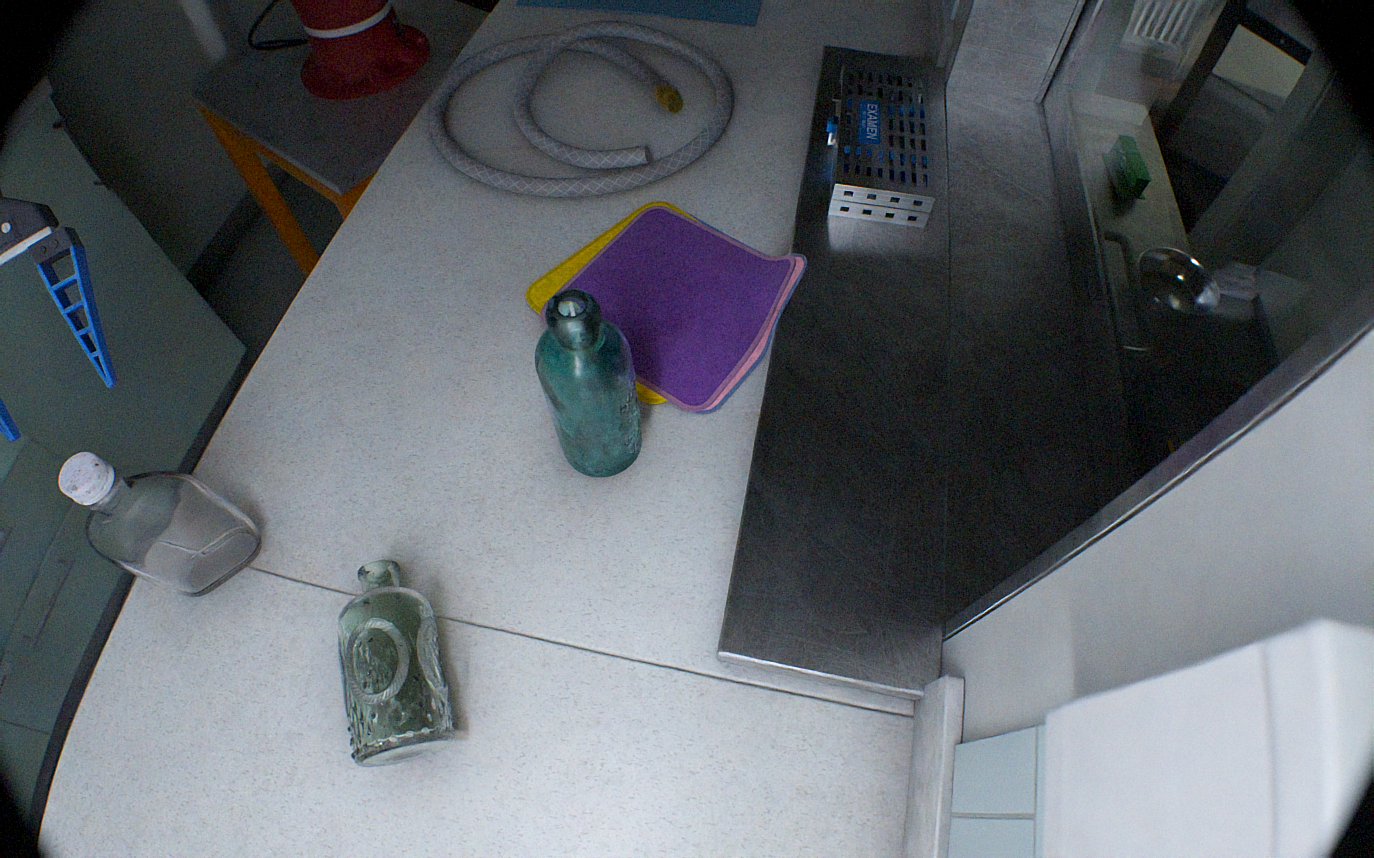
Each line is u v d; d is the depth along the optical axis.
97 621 1.231
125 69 1.362
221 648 0.444
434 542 0.484
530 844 0.390
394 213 0.650
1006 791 0.287
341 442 0.524
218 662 0.439
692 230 0.627
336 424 0.532
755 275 0.599
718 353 0.558
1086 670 0.256
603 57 0.781
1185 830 0.121
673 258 0.610
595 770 0.411
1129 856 0.137
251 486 0.505
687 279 0.598
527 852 0.388
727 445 0.523
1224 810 0.111
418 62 0.956
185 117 1.590
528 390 0.548
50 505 1.091
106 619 1.317
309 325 0.582
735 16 0.823
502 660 0.444
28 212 0.303
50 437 1.073
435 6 1.059
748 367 0.556
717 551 0.481
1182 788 0.126
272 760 0.409
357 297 0.597
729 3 0.840
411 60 0.954
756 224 0.640
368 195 0.664
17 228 0.301
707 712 0.428
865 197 0.594
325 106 0.924
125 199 1.473
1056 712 0.189
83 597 1.190
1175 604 0.208
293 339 0.575
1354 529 0.139
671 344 0.563
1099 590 0.259
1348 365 0.148
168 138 1.555
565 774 0.410
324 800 0.399
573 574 0.472
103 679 0.430
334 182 0.839
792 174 0.675
